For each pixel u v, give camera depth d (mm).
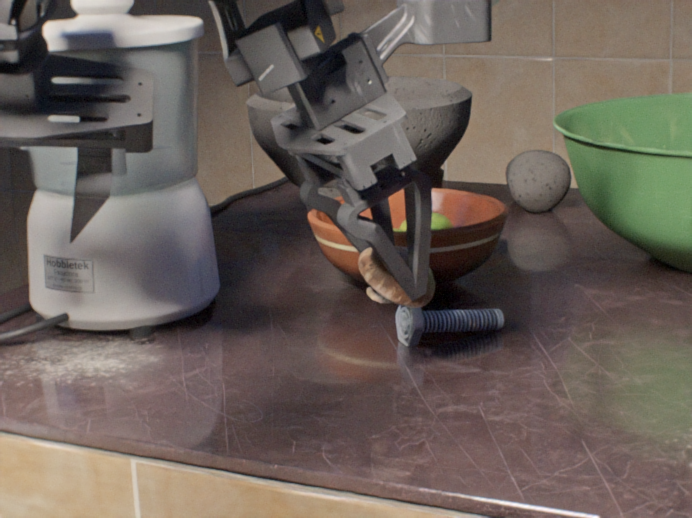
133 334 894
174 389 791
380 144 689
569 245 1088
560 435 701
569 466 662
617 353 824
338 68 739
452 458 677
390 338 870
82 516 750
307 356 841
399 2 764
